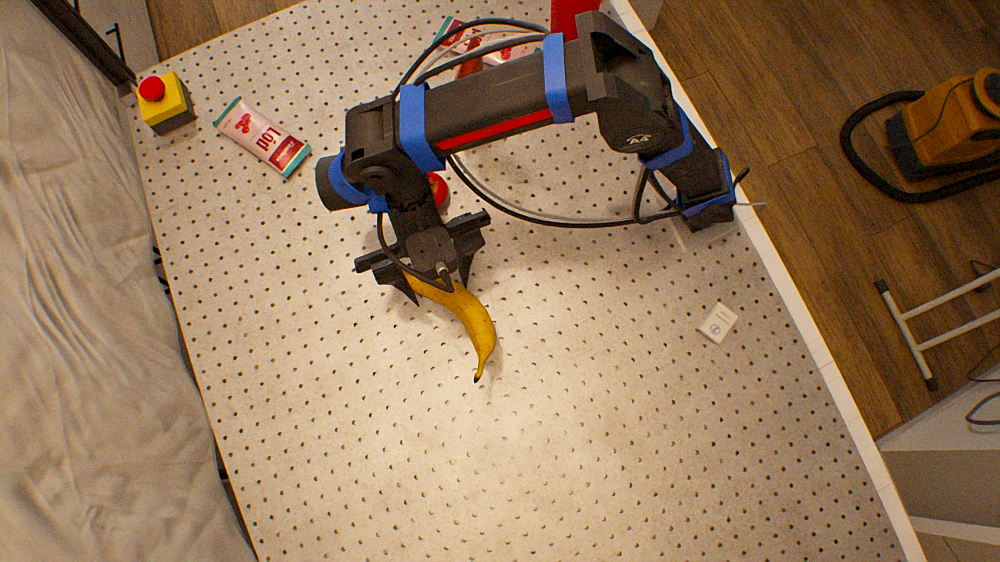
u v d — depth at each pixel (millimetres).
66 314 586
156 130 899
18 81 618
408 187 648
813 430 804
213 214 884
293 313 851
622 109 487
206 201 889
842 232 1708
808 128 1792
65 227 641
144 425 642
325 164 648
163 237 875
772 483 787
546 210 883
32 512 418
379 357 831
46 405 488
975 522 1200
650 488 787
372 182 595
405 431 807
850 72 1845
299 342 836
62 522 447
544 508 782
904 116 1653
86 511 486
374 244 871
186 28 1893
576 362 829
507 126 534
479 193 673
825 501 780
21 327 494
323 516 779
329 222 879
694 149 621
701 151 650
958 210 1727
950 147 1513
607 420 810
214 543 684
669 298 850
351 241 872
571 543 771
